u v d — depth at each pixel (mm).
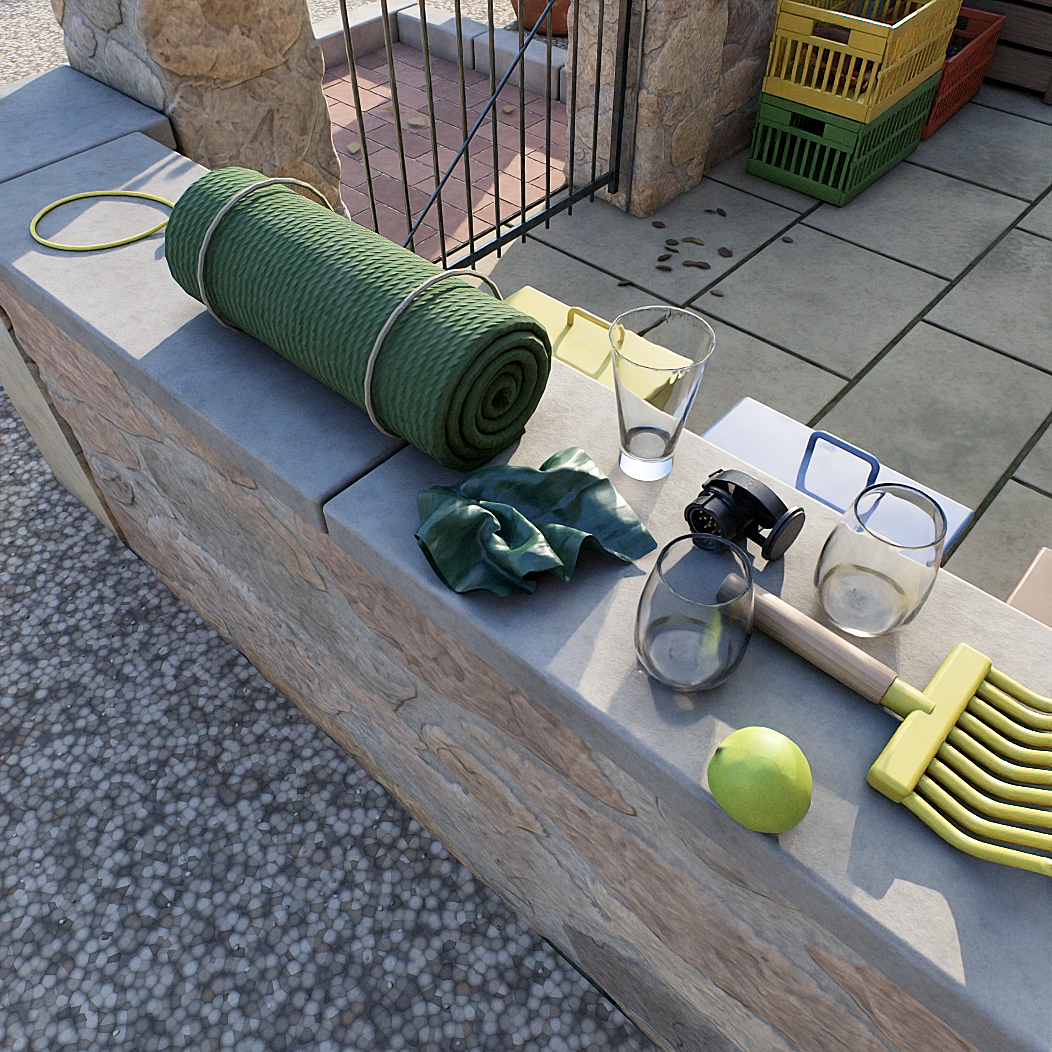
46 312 1107
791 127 2615
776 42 2500
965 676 676
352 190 2736
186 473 1162
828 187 2642
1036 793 606
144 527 1586
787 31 2460
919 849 612
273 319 879
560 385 947
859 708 685
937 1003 576
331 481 854
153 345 1000
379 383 807
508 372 824
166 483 1254
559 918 1171
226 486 1069
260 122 1522
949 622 738
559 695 706
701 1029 1004
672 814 729
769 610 711
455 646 853
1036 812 591
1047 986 554
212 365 975
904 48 2405
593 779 800
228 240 904
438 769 1154
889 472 1288
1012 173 2789
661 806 740
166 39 1331
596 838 879
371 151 2908
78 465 1642
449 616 770
